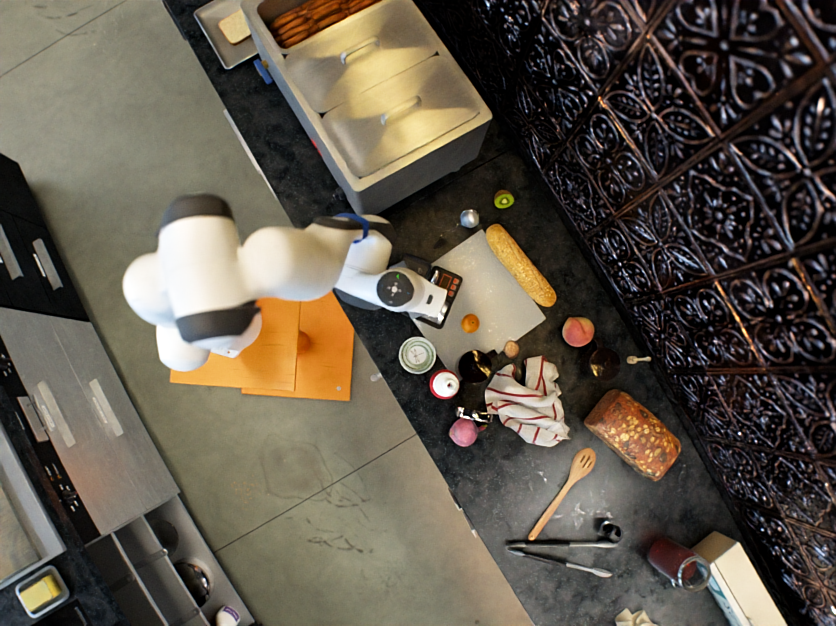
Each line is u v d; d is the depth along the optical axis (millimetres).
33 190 2282
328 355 2239
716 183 797
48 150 2300
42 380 1589
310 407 2233
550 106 1139
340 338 2246
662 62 756
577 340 1317
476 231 1401
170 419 2214
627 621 1292
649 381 1380
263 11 1138
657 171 925
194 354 956
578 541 1341
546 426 1321
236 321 683
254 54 1410
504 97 1308
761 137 661
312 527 2192
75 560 1294
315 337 2244
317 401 2236
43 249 1969
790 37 547
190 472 2198
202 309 660
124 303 2250
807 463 934
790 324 801
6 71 2329
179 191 2296
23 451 1314
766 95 616
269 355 1324
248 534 2182
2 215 1842
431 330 1377
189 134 2319
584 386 1375
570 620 1323
